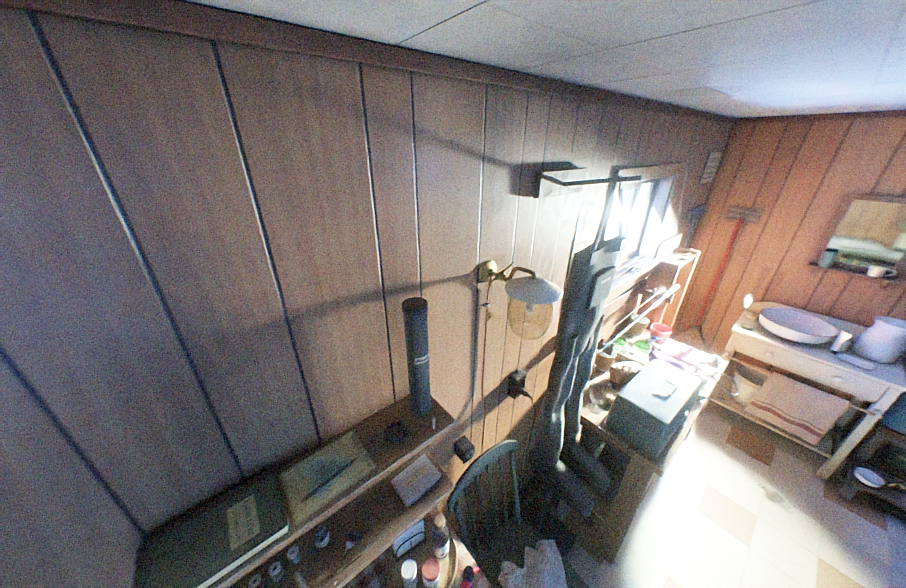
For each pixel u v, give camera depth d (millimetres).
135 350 439
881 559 1513
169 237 422
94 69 336
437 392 935
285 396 614
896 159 1615
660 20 419
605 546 1496
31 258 352
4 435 384
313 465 662
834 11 391
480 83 663
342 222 570
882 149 1639
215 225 450
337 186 543
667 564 1497
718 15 403
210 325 489
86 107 341
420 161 633
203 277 462
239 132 432
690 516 1690
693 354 1731
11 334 361
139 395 460
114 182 373
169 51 366
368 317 679
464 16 402
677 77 778
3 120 311
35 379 385
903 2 367
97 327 406
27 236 345
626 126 1136
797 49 549
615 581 1440
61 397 406
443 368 915
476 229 806
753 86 908
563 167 966
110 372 430
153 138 381
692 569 1480
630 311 1975
